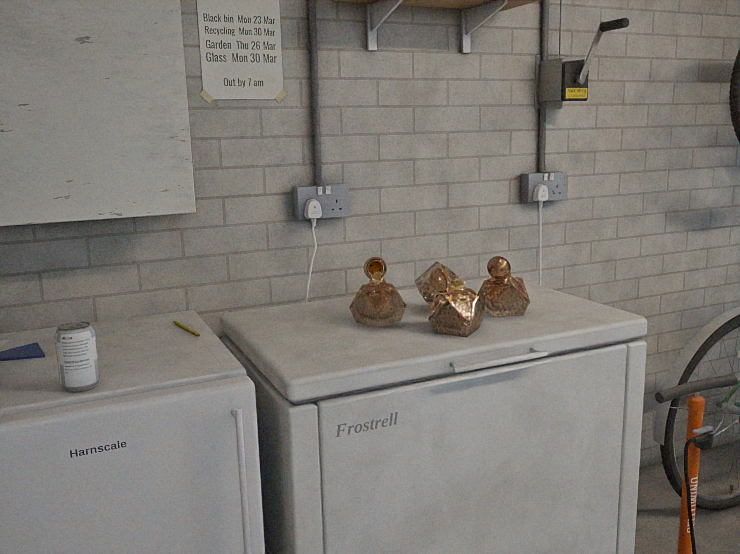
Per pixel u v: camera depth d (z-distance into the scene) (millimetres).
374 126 1950
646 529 2256
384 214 2012
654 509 2371
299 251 1923
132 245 1735
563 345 1542
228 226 1828
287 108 1838
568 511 1646
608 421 1648
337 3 1844
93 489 1174
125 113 1481
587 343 1571
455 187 2095
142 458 1200
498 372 1487
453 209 2106
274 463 1426
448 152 2064
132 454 1191
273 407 1385
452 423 1458
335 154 1917
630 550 1762
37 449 1125
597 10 2198
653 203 2443
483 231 2165
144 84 1486
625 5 2240
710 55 2432
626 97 2308
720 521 2291
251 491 1297
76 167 1460
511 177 2173
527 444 1555
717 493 2464
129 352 1436
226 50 1744
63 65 1416
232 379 1275
